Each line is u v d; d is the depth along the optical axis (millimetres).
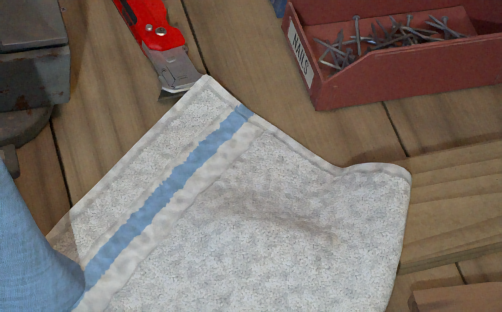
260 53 1126
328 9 1138
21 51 975
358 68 1053
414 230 1004
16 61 970
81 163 1024
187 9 1148
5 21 975
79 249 969
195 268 961
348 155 1067
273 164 1045
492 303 972
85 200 997
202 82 1071
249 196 1010
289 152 1055
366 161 1066
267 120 1079
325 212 1008
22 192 999
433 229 1008
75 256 964
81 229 978
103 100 1068
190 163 1034
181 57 1091
